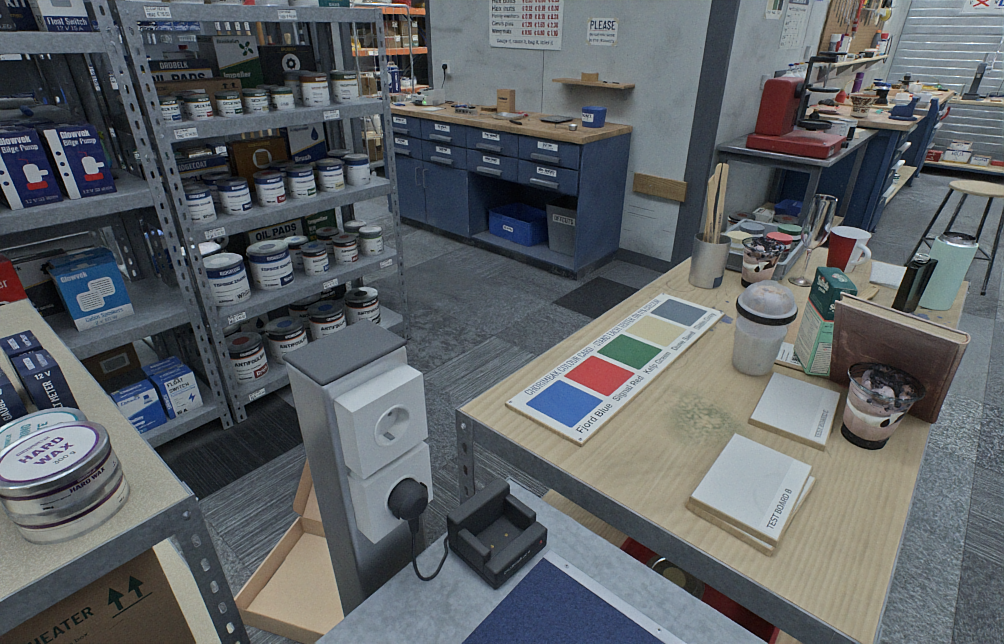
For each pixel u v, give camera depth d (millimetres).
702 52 2922
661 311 1170
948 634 1469
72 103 1803
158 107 1636
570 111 3584
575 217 3395
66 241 3739
